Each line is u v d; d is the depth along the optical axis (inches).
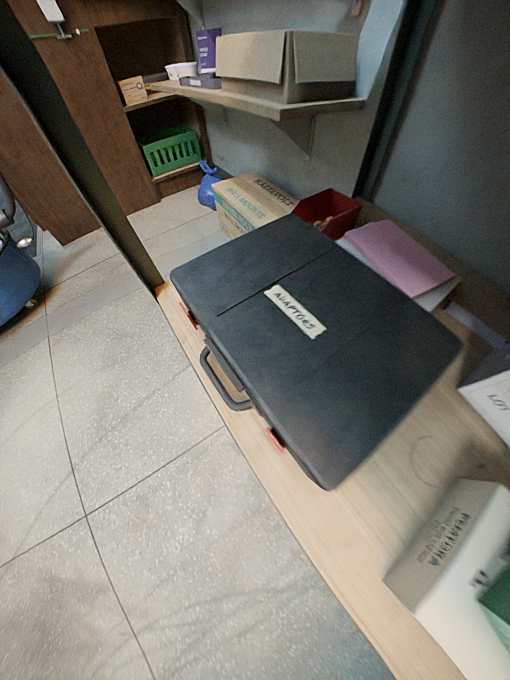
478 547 5.70
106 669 11.75
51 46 17.90
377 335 9.08
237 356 8.81
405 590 5.99
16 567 14.78
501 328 12.43
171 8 20.56
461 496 7.67
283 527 17.27
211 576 15.54
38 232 41.02
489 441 9.33
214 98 17.00
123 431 21.44
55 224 34.23
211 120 34.52
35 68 4.65
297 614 14.03
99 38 24.64
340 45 11.05
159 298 14.32
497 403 8.86
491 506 6.26
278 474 9.24
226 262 11.50
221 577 15.51
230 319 9.69
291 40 9.97
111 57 27.50
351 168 19.92
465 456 9.12
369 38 11.48
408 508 8.31
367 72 13.34
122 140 31.25
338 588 7.08
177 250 34.91
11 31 4.05
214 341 9.35
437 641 4.56
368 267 11.06
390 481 8.88
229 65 14.14
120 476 19.37
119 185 36.25
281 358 8.71
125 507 18.07
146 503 18.27
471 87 9.33
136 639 12.87
